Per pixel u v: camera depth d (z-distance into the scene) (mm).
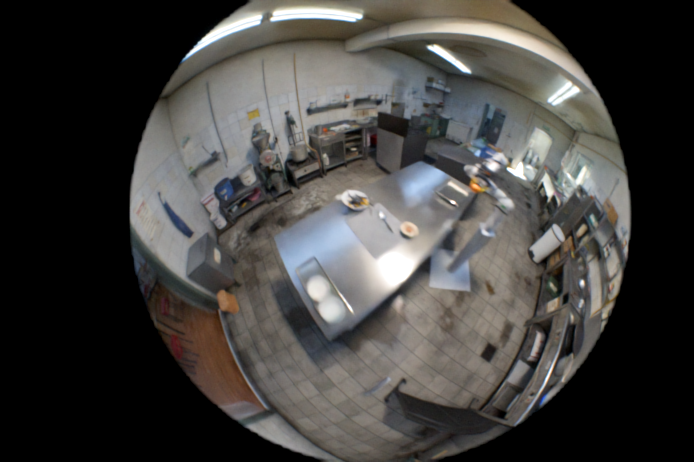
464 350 964
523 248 1808
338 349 1016
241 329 890
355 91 2629
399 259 867
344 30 1090
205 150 1175
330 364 893
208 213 1594
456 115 4828
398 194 1284
